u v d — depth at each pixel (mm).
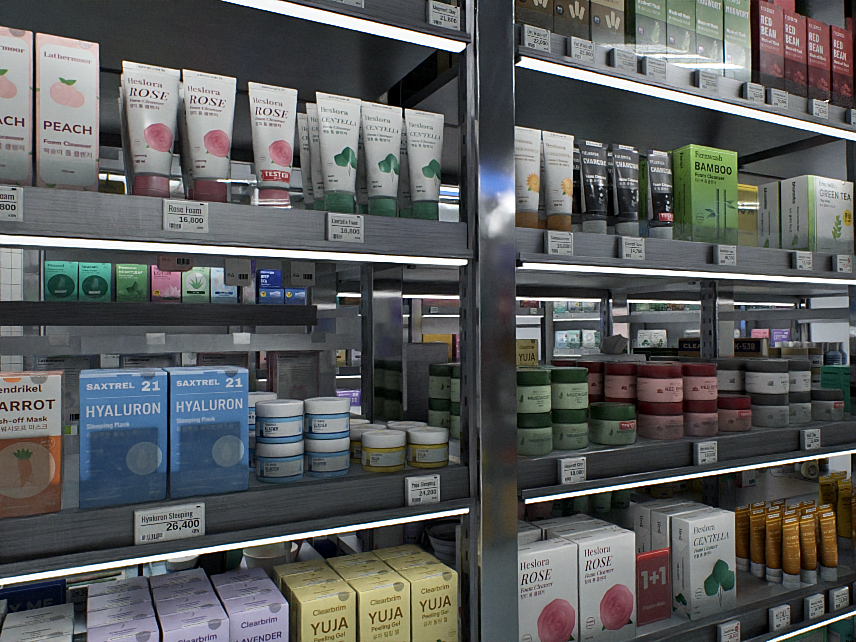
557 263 943
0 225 628
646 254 1039
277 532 747
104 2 820
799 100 1226
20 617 753
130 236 680
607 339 1614
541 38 935
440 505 844
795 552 1242
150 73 737
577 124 1316
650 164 1090
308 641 793
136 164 720
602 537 1026
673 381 1087
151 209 704
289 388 1320
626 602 1039
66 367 1196
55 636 708
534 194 957
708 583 1126
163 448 715
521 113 1247
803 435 1203
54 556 658
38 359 1180
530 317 4275
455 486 872
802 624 1183
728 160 1147
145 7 833
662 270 1038
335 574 881
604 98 1169
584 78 983
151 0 816
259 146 784
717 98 1099
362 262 1176
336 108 832
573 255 971
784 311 1541
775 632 1148
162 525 694
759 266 1166
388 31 826
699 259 1095
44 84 679
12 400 651
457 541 1086
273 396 921
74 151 691
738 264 1140
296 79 1073
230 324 1384
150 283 3135
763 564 1301
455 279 1571
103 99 1159
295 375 1326
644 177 1199
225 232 740
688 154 1111
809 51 1264
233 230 744
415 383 1311
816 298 2378
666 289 1856
